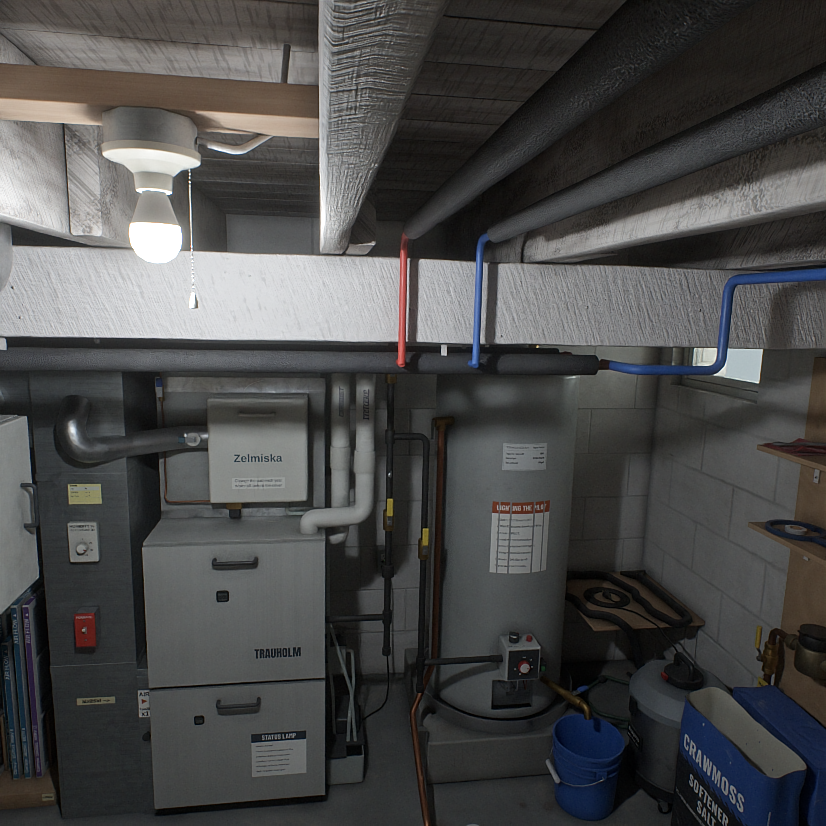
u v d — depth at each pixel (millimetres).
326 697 2663
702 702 1902
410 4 233
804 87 412
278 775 2025
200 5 736
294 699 1990
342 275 1328
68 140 1021
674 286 1434
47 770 2189
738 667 2259
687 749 1836
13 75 704
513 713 2247
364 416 1961
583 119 426
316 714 2009
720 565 2361
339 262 1323
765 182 655
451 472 2203
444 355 1403
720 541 2360
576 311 1412
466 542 2189
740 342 1480
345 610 2771
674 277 1431
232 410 1924
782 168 631
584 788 2022
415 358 1388
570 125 439
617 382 2773
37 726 2124
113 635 1935
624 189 673
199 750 1974
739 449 2253
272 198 2056
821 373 1861
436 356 1398
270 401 1937
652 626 2422
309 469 2118
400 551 2761
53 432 1814
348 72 299
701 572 2478
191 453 2056
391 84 313
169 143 740
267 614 1933
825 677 1777
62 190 1019
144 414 2048
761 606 2141
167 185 775
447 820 2036
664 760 2039
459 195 733
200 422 2043
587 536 2874
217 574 1891
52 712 2206
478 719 2211
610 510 2869
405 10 238
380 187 1830
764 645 1994
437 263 1351
